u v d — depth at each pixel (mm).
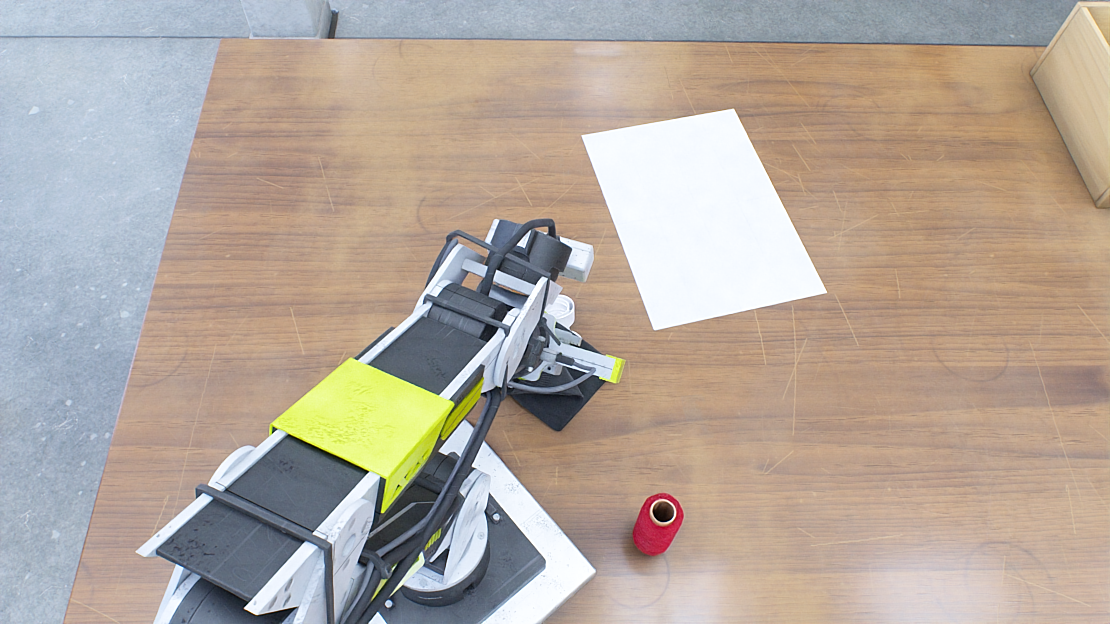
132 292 1742
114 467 812
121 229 1825
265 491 387
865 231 992
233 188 996
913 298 944
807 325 921
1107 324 934
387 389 466
